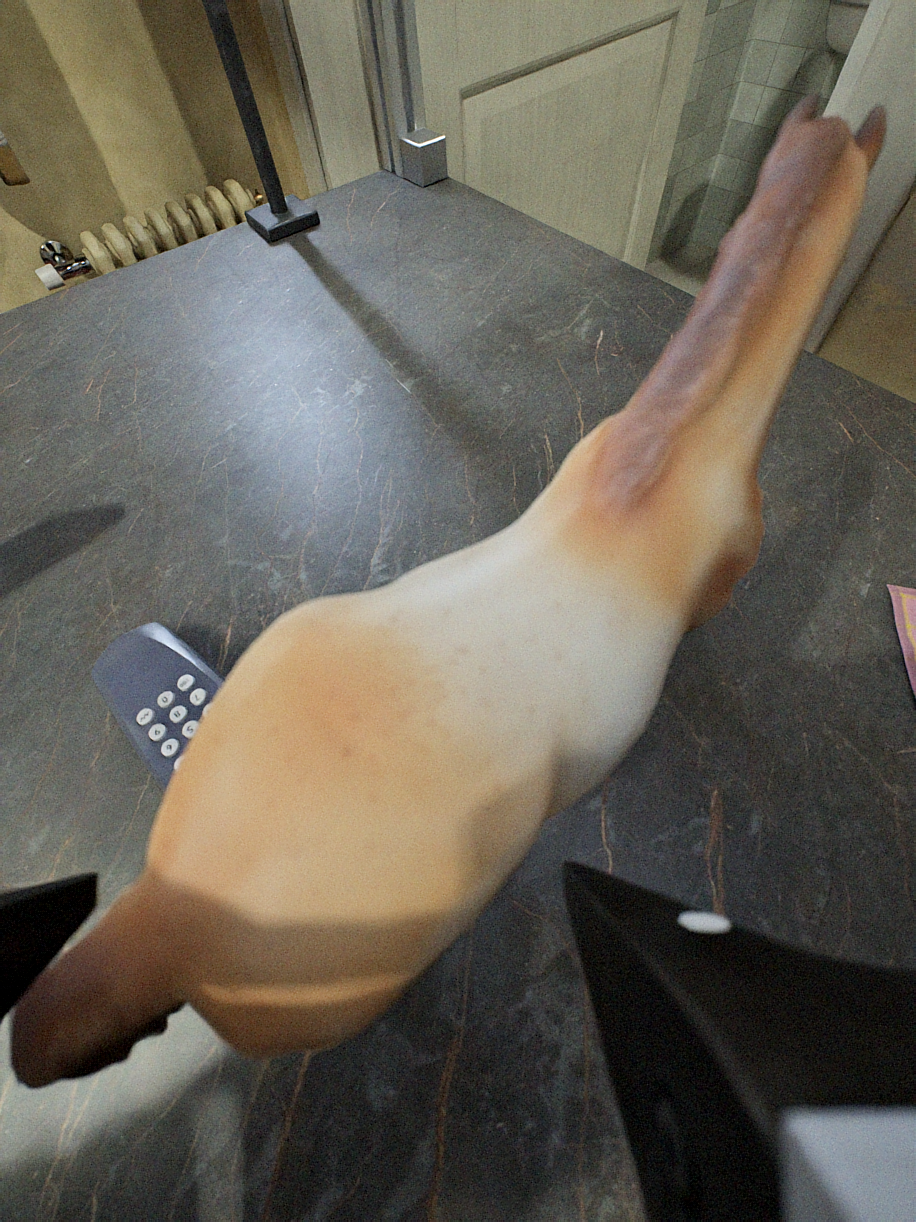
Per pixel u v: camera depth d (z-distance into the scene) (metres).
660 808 0.208
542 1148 0.160
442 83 1.006
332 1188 0.159
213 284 0.468
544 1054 0.171
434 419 0.345
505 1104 0.166
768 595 0.256
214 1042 0.180
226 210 1.025
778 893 0.190
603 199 1.479
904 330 0.433
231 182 1.028
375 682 0.059
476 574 0.075
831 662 0.235
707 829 0.203
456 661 0.062
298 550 0.295
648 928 0.054
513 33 1.029
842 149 0.077
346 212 0.525
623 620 0.074
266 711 0.060
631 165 1.463
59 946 0.079
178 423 0.365
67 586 0.294
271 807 0.055
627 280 0.417
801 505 0.283
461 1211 0.154
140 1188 0.162
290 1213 0.157
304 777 0.055
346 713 0.057
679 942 0.050
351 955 0.053
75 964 0.059
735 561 0.090
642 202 1.585
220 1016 0.056
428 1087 0.169
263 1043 0.056
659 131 1.442
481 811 0.055
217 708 0.067
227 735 0.061
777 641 0.242
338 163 1.024
